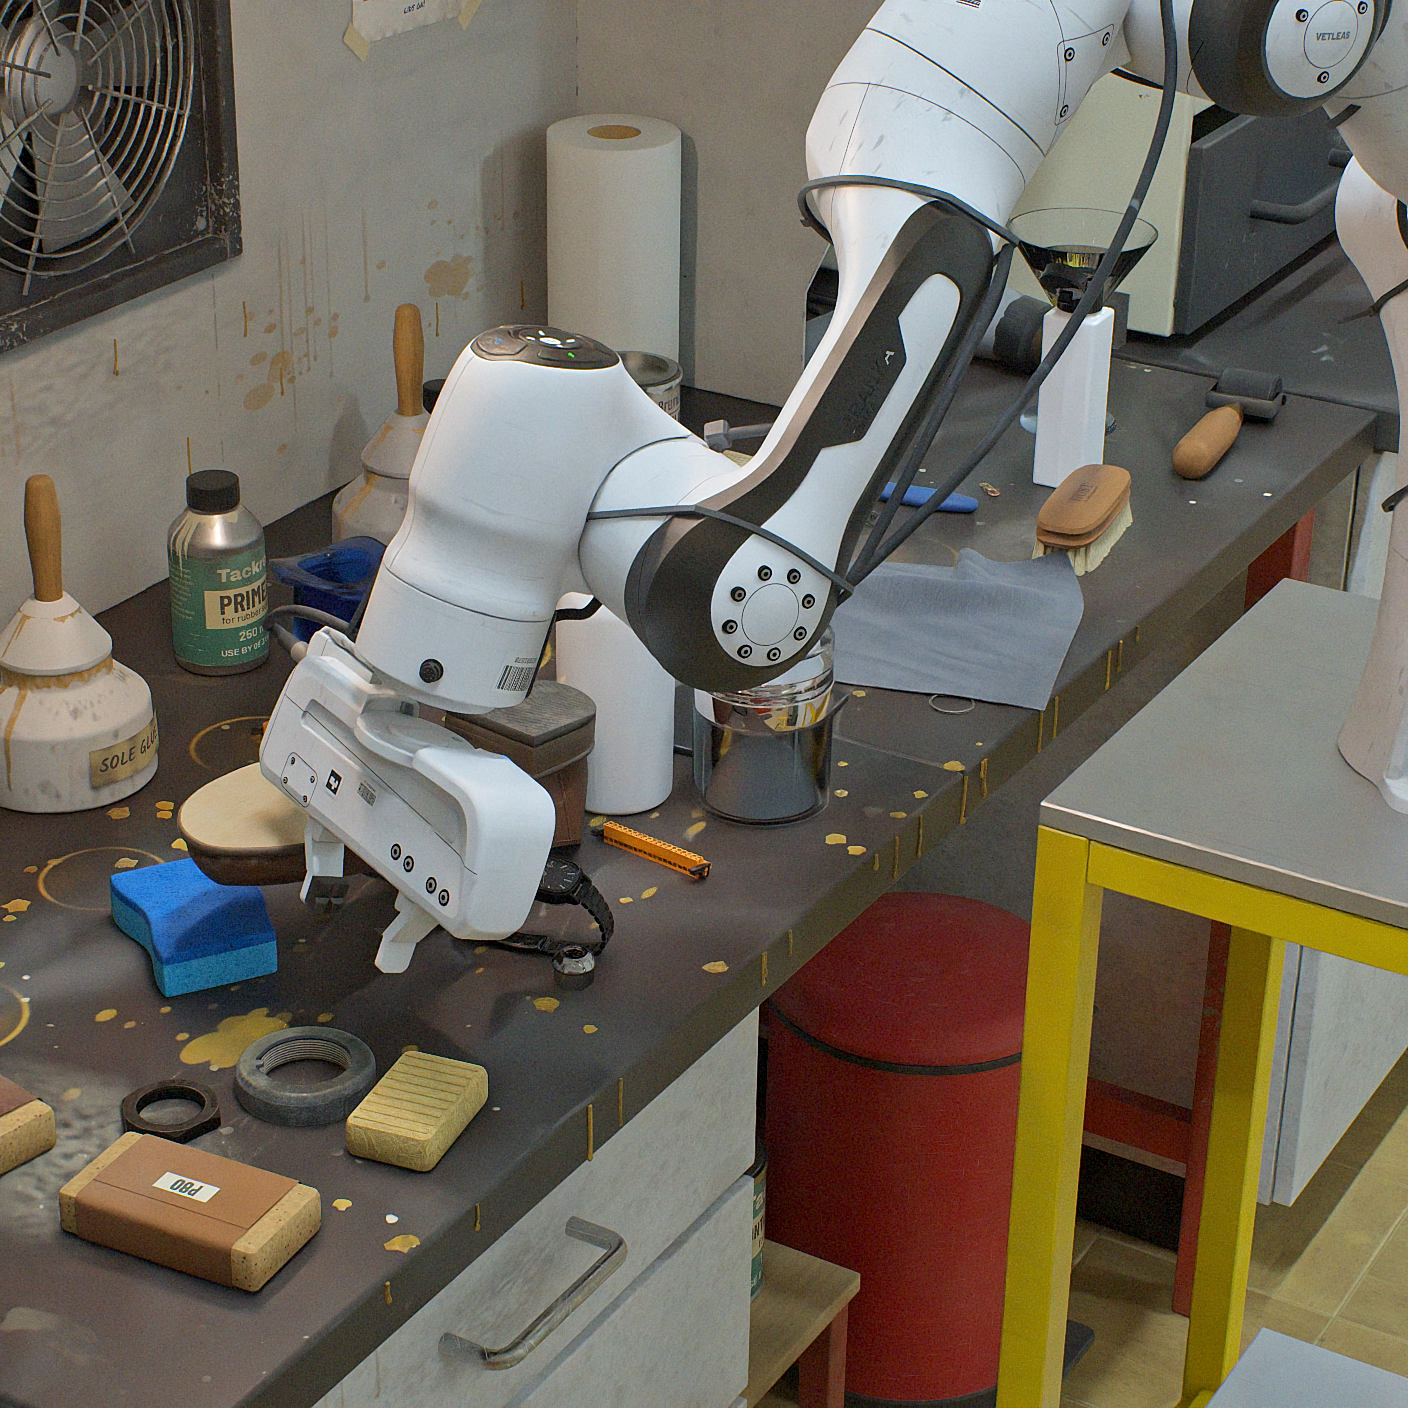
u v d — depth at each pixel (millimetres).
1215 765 1922
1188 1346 2445
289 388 2240
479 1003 1674
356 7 2197
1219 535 2272
